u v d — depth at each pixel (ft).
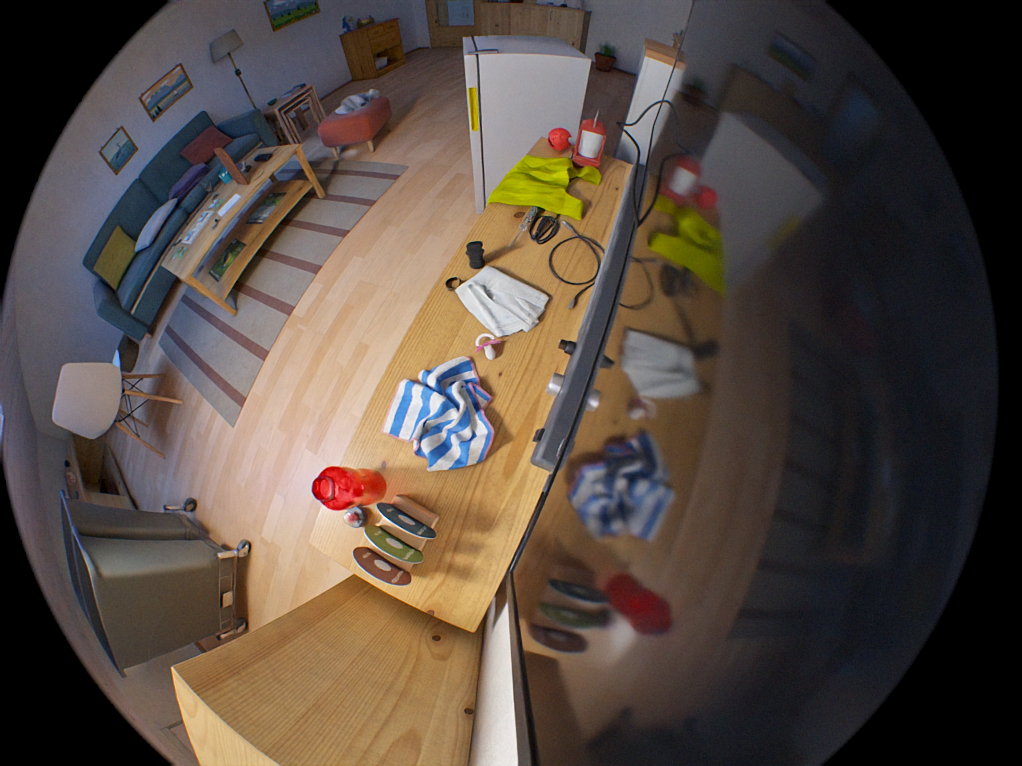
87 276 2.281
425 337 2.200
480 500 1.869
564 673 0.243
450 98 6.471
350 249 4.609
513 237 2.476
